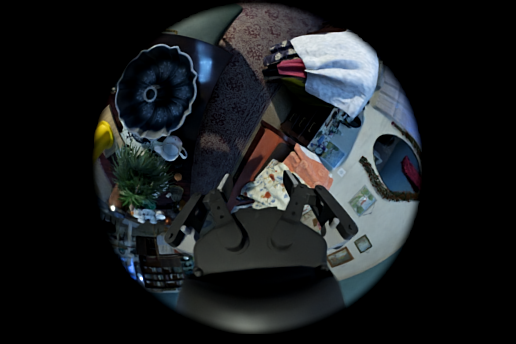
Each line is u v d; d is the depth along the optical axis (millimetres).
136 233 1023
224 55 155
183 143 305
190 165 387
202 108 259
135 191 165
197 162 1008
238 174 1347
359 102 202
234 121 901
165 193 396
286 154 917
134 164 136
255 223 54
